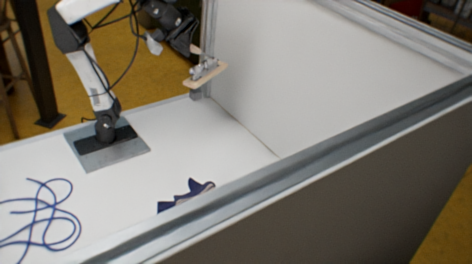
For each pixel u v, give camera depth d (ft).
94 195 3.808
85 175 4.001
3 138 8.720
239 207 1.261
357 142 1.648
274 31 3.978
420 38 2.657
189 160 4.338
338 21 3.315
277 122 4.371
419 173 2.130
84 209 3.664
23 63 8.709
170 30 3.612
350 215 1.827
